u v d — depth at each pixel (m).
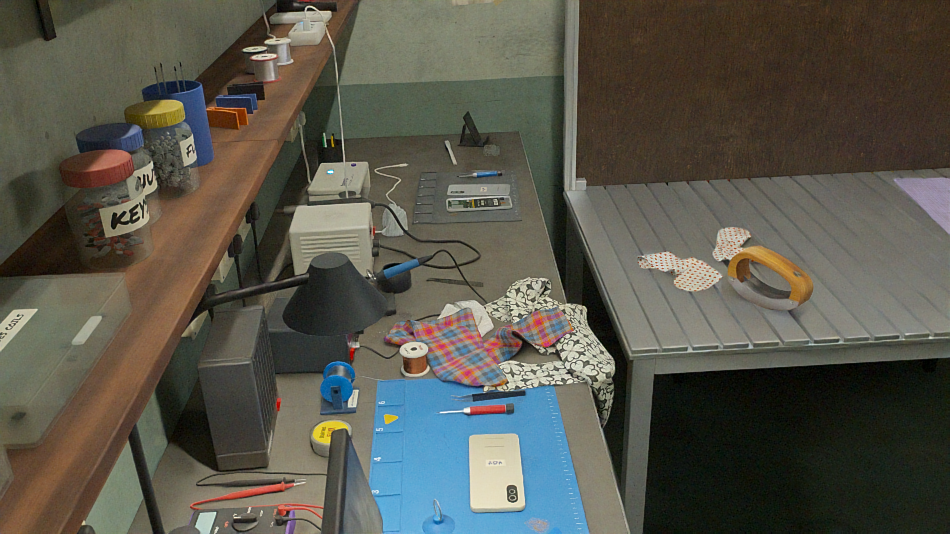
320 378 1.505
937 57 2.278
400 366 1.531
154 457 1.299
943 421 2.591
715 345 1.626
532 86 2.694
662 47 2.230
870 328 1.658
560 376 1.473
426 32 2.610
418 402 1.424
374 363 1.543
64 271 0.860
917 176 2.369
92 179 0.816
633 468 1.760
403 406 1.416
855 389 2.755
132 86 1.277
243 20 1.985
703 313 1.741
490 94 2.701
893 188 2.311
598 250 2.015
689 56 2.243
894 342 1.643
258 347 1.268
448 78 2.675
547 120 2.744
